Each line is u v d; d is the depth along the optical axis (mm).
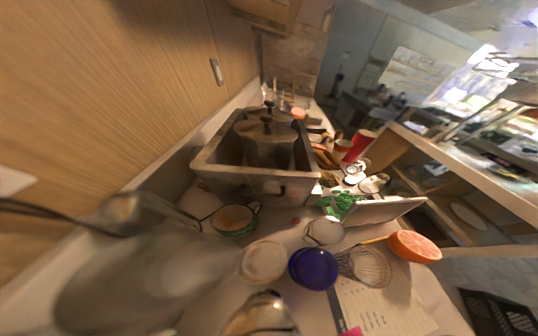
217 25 472
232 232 198
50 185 140
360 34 3487
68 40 147
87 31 161
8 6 114
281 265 185
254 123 249
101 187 181
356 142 489
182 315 185
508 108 5699
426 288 278
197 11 361
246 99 859
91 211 172
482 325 930
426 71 4288
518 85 802
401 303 248
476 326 950
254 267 177
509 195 742
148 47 234
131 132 214
